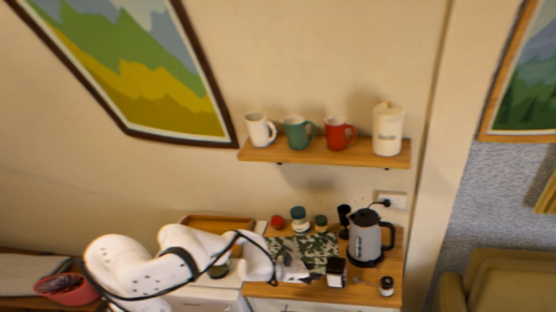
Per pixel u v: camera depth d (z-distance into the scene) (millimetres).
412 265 1794
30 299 1803
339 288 1338
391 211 1522
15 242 2047
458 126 1147
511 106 1097
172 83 1165
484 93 1059
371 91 1100
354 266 1416
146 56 1132
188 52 1092
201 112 1218
